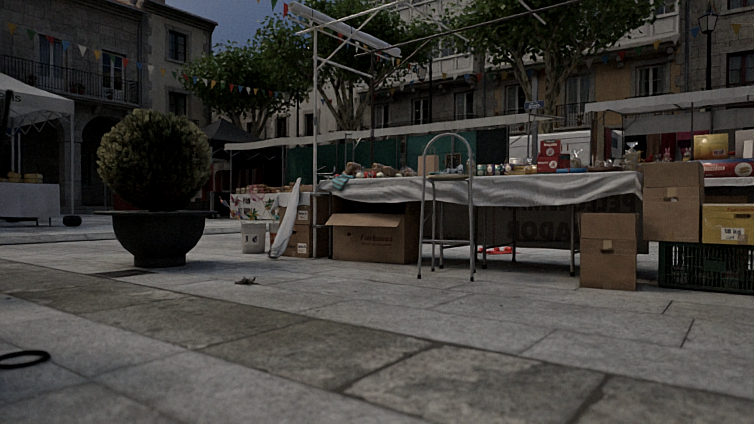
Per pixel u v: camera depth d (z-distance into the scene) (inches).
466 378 59.79
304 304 102.93
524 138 514.59
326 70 748.58
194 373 60.69
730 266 117.92
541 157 160.87
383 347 72.14
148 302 104.87
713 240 117.79
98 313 93.60
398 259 174.57
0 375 59.58
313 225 188.20
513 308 99.88
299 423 46.96
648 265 173.99
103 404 51.12
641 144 391.04
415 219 182.32
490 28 584.77
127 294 113.77
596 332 81.18
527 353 69.55
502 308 99.83
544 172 158.10
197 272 150.38
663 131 385.41
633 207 162.53
